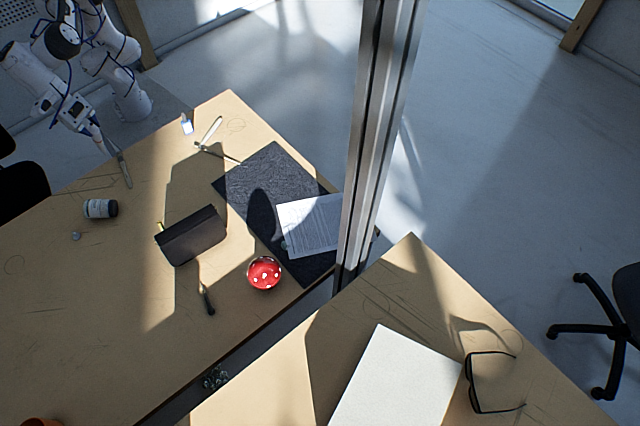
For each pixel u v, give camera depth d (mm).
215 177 1479
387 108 604
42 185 1790
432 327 1052
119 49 1569
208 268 1295
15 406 1068
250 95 2766
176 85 2834
